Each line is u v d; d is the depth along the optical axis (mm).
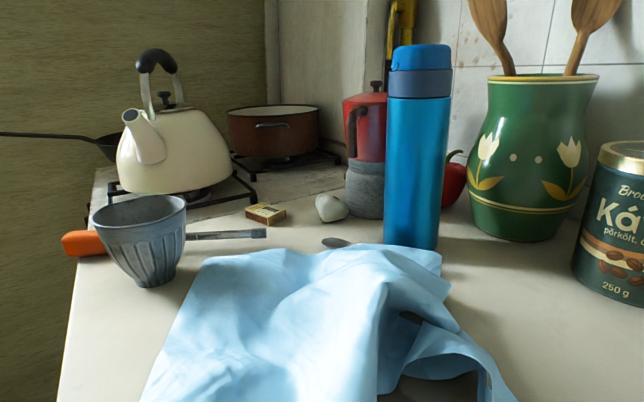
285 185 710
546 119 369
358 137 471
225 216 533
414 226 386
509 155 389
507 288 343
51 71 834
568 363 257
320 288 287
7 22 771
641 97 397
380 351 260
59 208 925
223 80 1040
